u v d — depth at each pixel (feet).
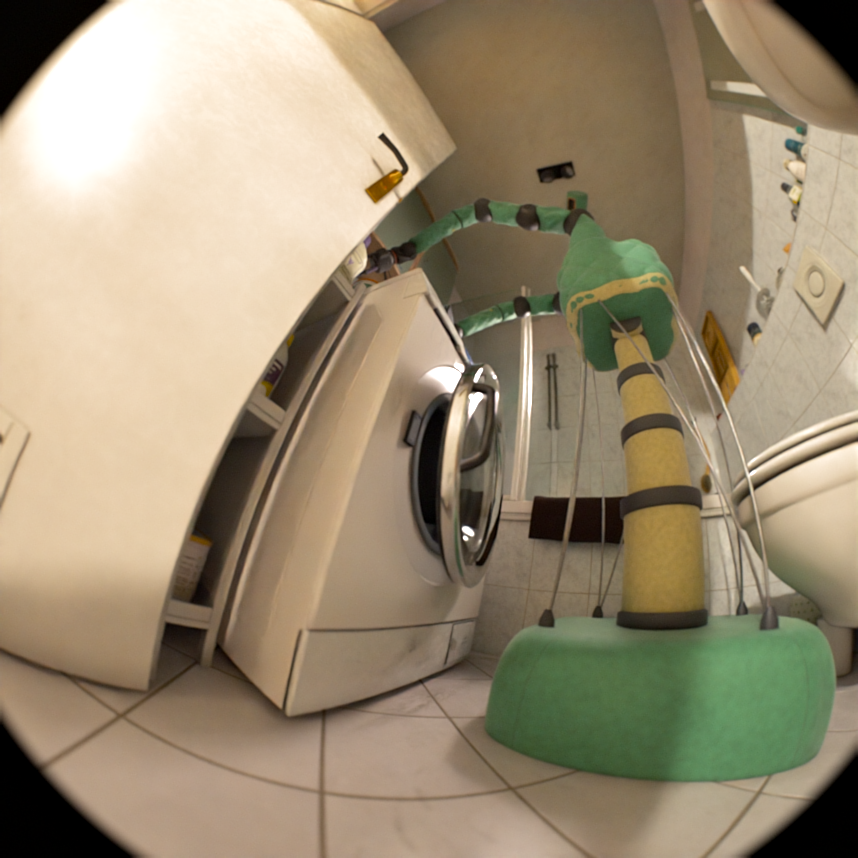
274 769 0.395
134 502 0.583
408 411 1.594
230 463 1.777
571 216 2.615
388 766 0.576
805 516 0.601
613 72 2.345
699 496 1.303
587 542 2.618
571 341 7.047
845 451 0.465
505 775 0.573
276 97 0.950
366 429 1.282
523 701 0.871
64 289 0.372
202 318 0.832
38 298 0.296
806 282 1.235
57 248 0.315
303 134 1.174
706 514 2.176
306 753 0.529
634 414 1.822
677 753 0.399
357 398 1.444
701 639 0.679
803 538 0.595
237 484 1.576
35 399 0.321
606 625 1.332
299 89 1.076
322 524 1.092
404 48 2.676
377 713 0.967
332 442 1.344
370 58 1.736
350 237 1.547
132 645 0.434
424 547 1.639
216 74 0.589
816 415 1.415
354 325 1.954
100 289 0.485
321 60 1.179
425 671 1.471
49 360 0.358
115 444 0.552
